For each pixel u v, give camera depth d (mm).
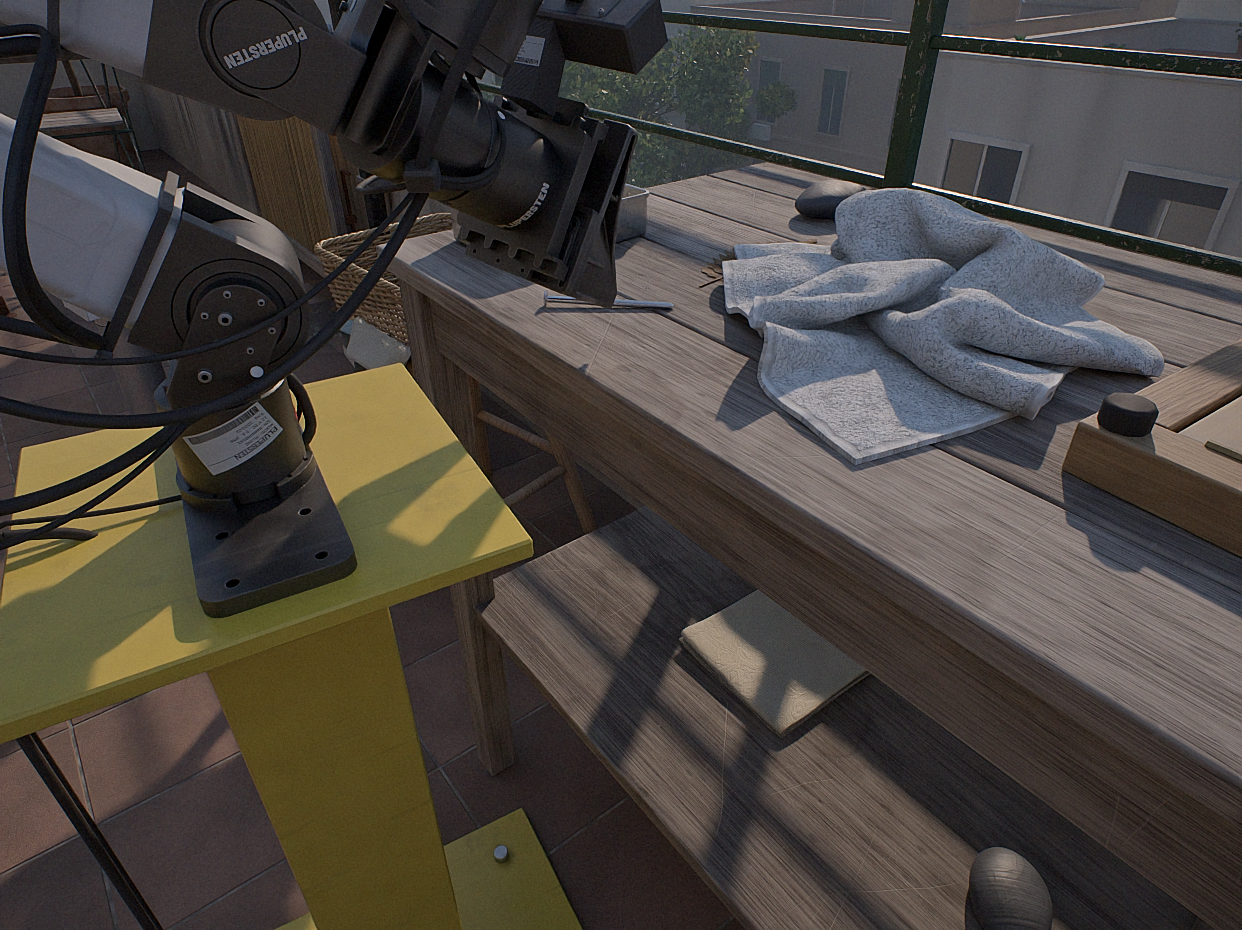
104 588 376
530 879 964
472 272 660
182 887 971
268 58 310
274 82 315
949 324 472
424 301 711
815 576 420
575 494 1485
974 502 387
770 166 963
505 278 648
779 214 795
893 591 353
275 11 304
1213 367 442
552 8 403
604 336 552
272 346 366
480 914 929
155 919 580
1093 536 365
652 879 975
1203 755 268
